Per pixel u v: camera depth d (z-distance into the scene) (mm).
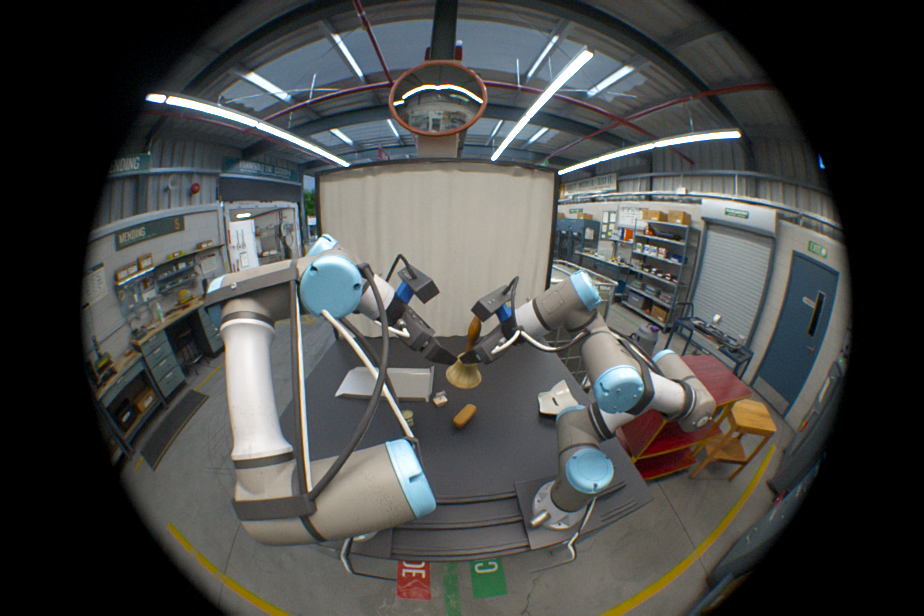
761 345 1245
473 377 473
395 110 717
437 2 464
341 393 743
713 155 1579
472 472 500
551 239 1013
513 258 1065
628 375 201
